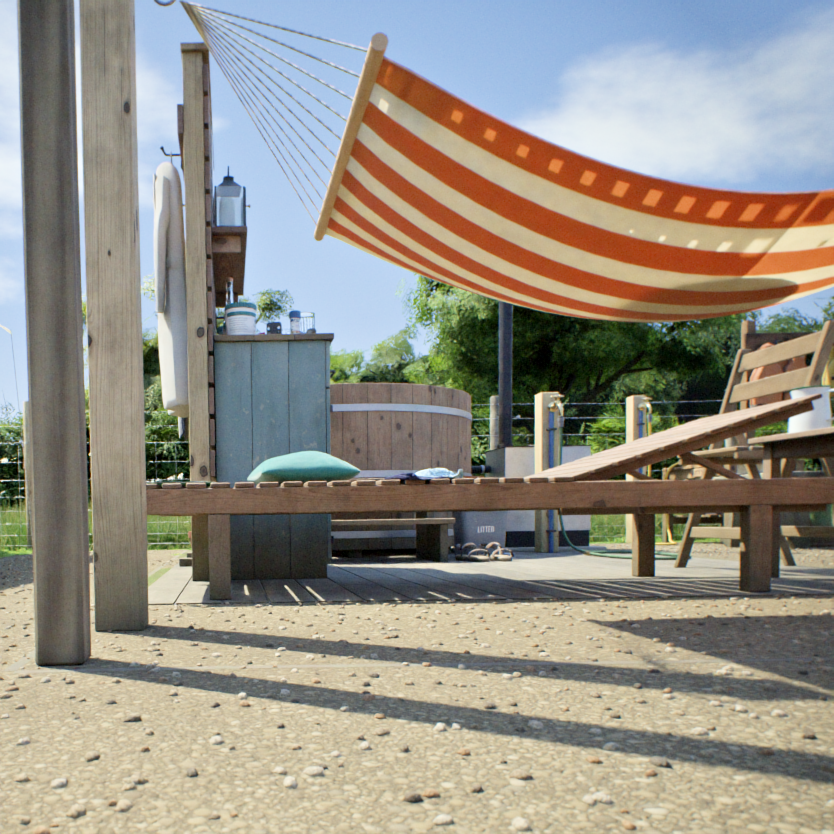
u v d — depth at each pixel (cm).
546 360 2622.7
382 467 421.2
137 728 82.9
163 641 141.3
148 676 110.4
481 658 121.0
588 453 477.2
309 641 139.5
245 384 277.8
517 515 478.4
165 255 282.4
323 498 208.6
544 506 209.1
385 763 70.0
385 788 63.6
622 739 76.7
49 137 116.7
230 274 324.9
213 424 274.3
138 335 156.7
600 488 209.0
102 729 82.8
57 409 118.2
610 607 185.3
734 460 303.6
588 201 131.5
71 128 118.6
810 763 68.6
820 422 245.2
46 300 117.6
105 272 153.7
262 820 57.2
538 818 57.0
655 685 100.5
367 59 121.7
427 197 147.4
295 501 208.6
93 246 153.5
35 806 60.9
